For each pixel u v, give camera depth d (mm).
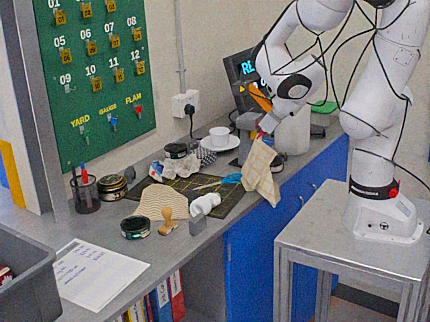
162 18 1830
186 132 2096
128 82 1744
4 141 1545
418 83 1929
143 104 1829
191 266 1703
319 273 1778
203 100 2141
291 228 1409
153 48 1830
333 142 2064
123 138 1786
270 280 1870
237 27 2220
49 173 1471
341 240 1343
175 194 1631
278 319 1481
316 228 1401
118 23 1644
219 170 1793
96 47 1594
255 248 1713
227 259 1589
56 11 1416
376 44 1162
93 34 1571
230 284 1630
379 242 1322
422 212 1438
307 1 1218
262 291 1836
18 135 1477
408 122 2016
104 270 1312
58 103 1525
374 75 1173
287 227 1414
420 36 1105
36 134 1497
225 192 1646
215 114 2233
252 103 2022
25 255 1173
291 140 1842
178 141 2038
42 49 1433
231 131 2083
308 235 1374
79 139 1624
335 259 1282
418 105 1963
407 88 1290
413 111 1985
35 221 1546
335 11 1193
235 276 1644
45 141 1435
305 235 1374
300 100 1460
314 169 1966
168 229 1445
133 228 1433
